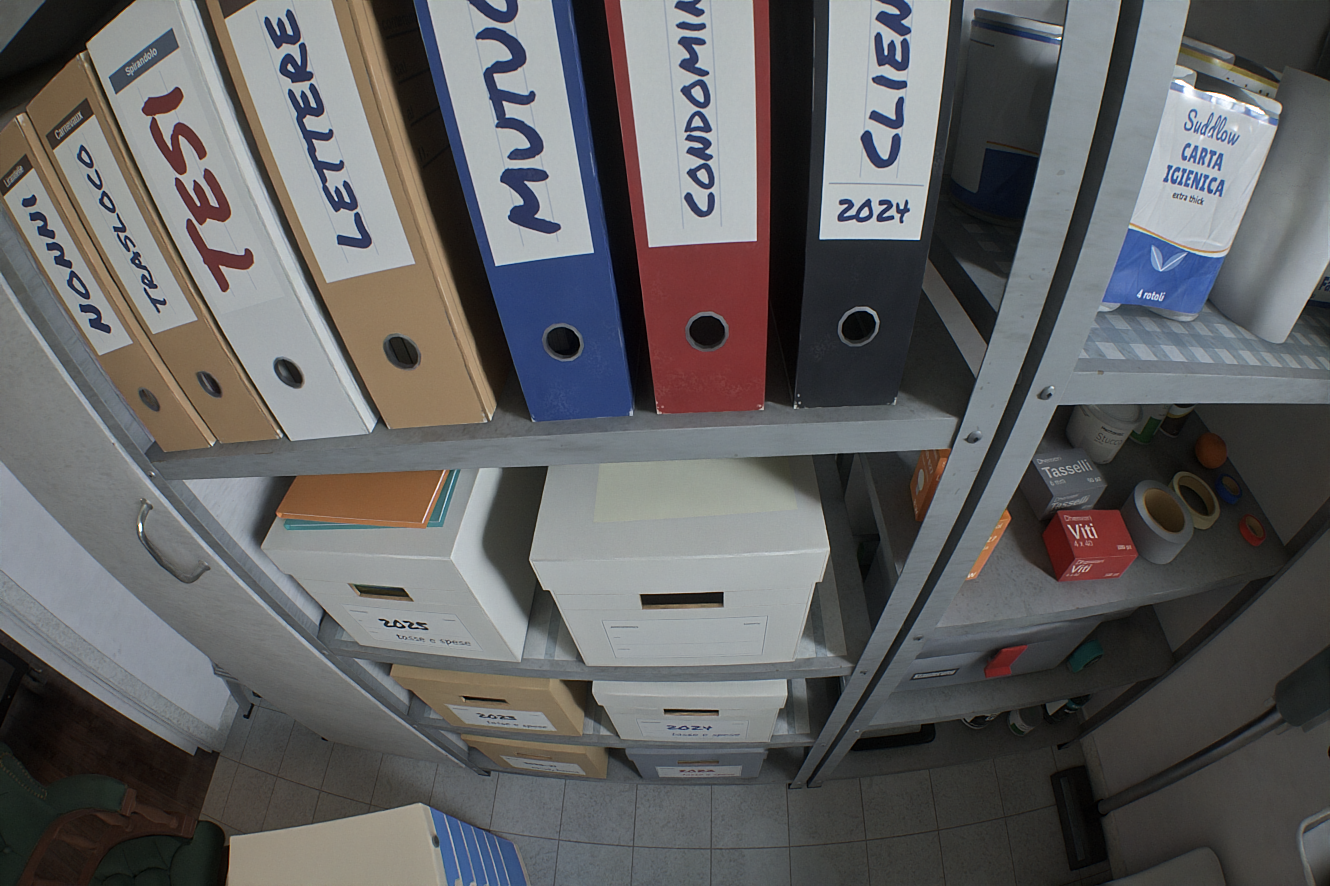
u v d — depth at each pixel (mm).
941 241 442
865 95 222
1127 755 895
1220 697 640
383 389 378
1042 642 720
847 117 231
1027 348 293
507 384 425
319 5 194
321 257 299
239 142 244
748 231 280
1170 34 149
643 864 1103
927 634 568
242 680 993
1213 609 691
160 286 307
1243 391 289
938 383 368
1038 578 574
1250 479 611
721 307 315
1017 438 348
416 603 601
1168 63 159
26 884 486
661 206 274
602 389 366
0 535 683
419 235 291
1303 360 280
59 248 268
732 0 198
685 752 976
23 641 765
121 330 331
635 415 381
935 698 825
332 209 277
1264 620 557
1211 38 361
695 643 618
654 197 270
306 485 580
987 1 427
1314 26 286
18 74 230
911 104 221
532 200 273
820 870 1039
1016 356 299
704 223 279
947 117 222
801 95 248
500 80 227
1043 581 570
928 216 262
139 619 1091
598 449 385
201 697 1282
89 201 249
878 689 690
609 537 507
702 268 298
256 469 429
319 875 676
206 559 572
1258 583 548
